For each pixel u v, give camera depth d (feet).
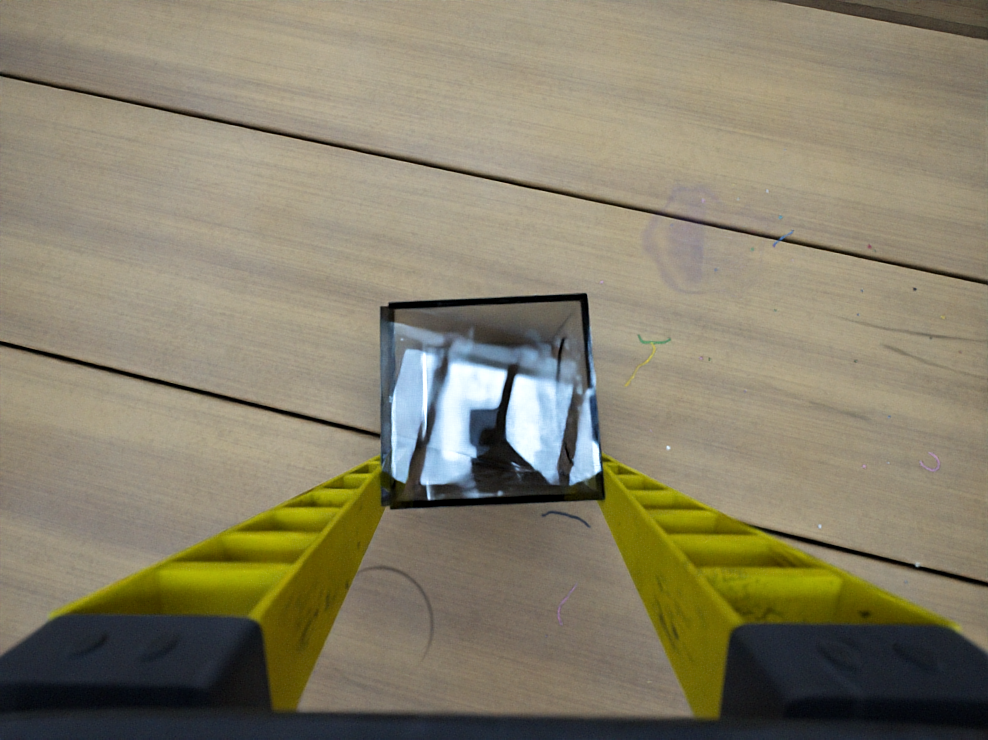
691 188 0.767
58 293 0.748
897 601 0.226
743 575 0.252
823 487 0.680
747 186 0.766
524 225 0.759
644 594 0.328
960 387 0.703
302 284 0.745
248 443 0.701
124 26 0.837
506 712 0.632
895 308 0.726
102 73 0.820
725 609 0.219
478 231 0.758
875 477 0.681
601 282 0.738
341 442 0.700
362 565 0.668
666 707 0.631
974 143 0.775
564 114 0.794
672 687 0.635
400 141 0.789
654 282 0.739
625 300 0.734
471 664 0.643
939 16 3.629
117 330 0.735
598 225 0.757
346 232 0.761
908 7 3.647
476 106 0.799
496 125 0.792
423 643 0.649
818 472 0.684
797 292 0.733
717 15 0.826
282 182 0.778
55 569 0.672
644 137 0.785
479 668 0.642
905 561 0.663
